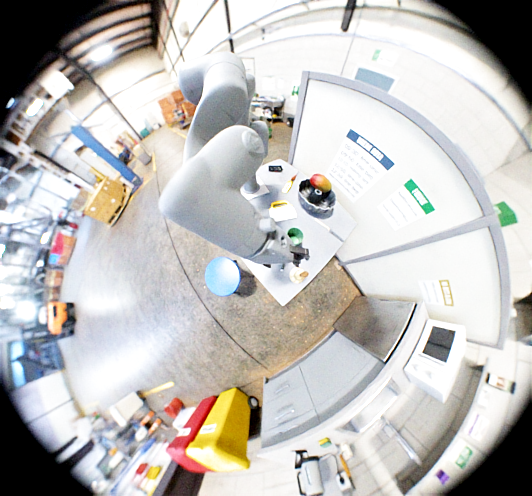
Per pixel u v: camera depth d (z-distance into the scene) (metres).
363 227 0.677
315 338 1.086
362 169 0.404
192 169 0.058
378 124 0.171
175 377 0.783
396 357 0.258
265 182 0.695
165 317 1.066
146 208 1.522
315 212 0.645
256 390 0.851
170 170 1.809
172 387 0.697
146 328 0.966
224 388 0.831
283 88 1.306
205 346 1.017
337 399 0.294
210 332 1.077
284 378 0.760
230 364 0.968
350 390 0.303
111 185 1.062
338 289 1.235
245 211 0.116
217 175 0.076
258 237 0.146
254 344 1.066
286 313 1.171
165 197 0.057
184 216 0.075
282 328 1.126
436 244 0.215
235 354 1.016
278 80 1.107
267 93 1.646
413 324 0.306
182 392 0.697
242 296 1.209
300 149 0.622
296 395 0.488
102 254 1.212
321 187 0.548
